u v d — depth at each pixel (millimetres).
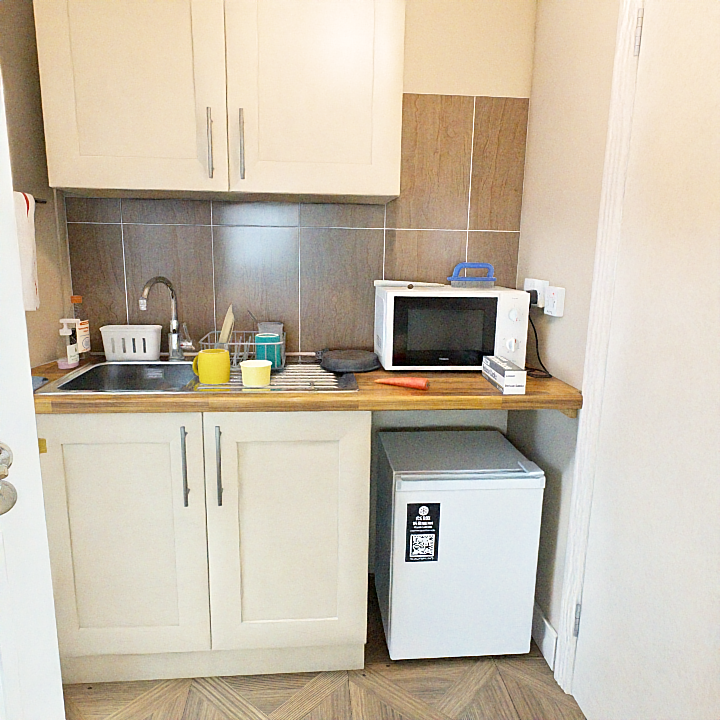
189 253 1942
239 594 1575
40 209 1762
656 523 1240
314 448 1517
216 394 1473
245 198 1830
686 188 1141
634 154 1323
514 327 1743
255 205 1929
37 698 840
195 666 1681
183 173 1589
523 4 1879
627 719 1353
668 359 1198
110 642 1570
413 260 2013
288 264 1978
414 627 1716
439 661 1771
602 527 1468
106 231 1904
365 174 1633
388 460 1769
